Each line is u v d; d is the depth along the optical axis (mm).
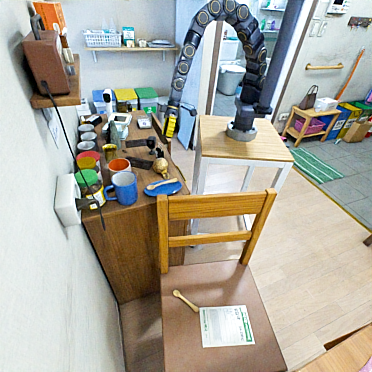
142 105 2319
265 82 856
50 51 415
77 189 563
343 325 1191
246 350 725
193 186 1648
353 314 1238
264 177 2166
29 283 291
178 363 689
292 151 2571
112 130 907
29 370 250
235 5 710
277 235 1630
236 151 1001
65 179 522
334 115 2586
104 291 863
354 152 2666
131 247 871
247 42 793
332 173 2283
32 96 463
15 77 397
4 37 385
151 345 1070
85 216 669
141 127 1121
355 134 2762
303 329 1164
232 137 1085
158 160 824
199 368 682
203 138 1075
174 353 707
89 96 2374
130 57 2275
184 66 720
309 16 1939
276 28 4015
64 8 1852
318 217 1797
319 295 1308
